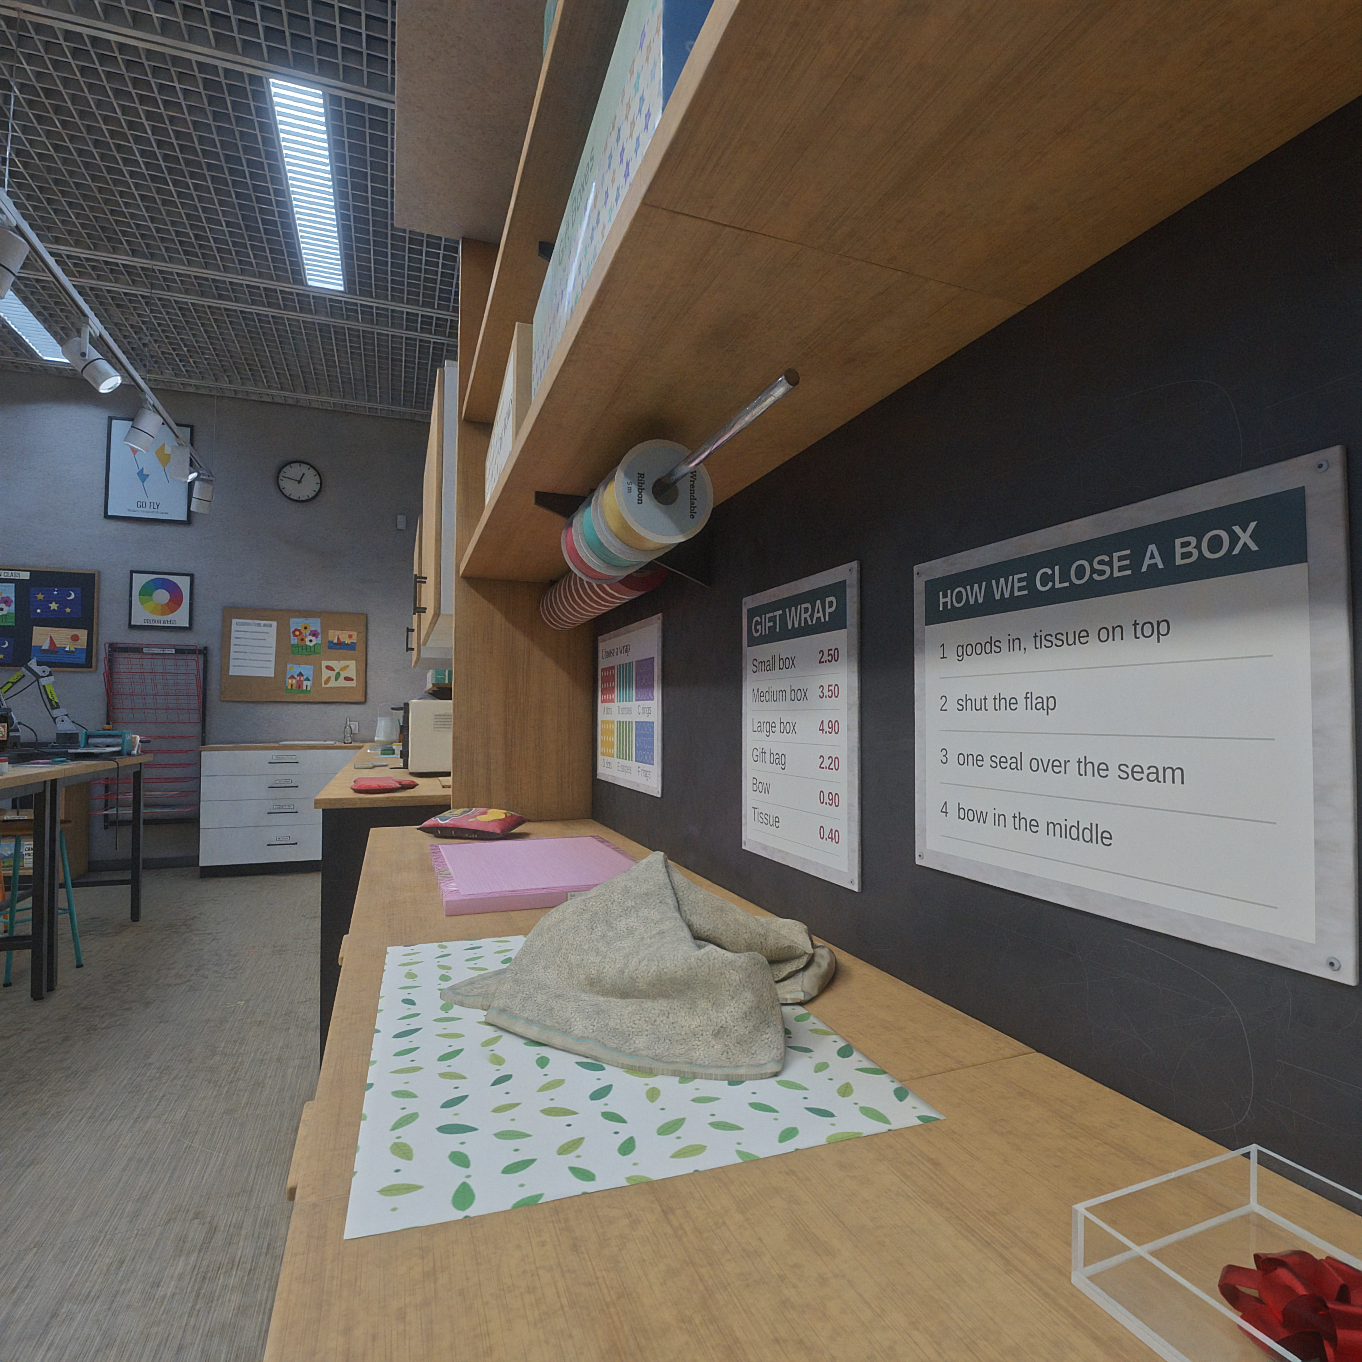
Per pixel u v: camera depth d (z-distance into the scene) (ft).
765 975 1.602
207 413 18.289
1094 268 1.490
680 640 3.653
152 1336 4.277
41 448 17.036
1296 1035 1.131
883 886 2.117
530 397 3.136
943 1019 1.762
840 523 2.350
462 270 4.999
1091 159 1.201
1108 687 1.434
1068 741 1.519
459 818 4.339
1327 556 1.091
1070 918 1.527
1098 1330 0.851
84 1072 7.504
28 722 16.808
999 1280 0.933
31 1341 4.204
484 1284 0.927
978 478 1.791
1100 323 1.477
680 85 1.135
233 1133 6.457
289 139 10.198
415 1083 1.440
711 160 1.216
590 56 2.194
